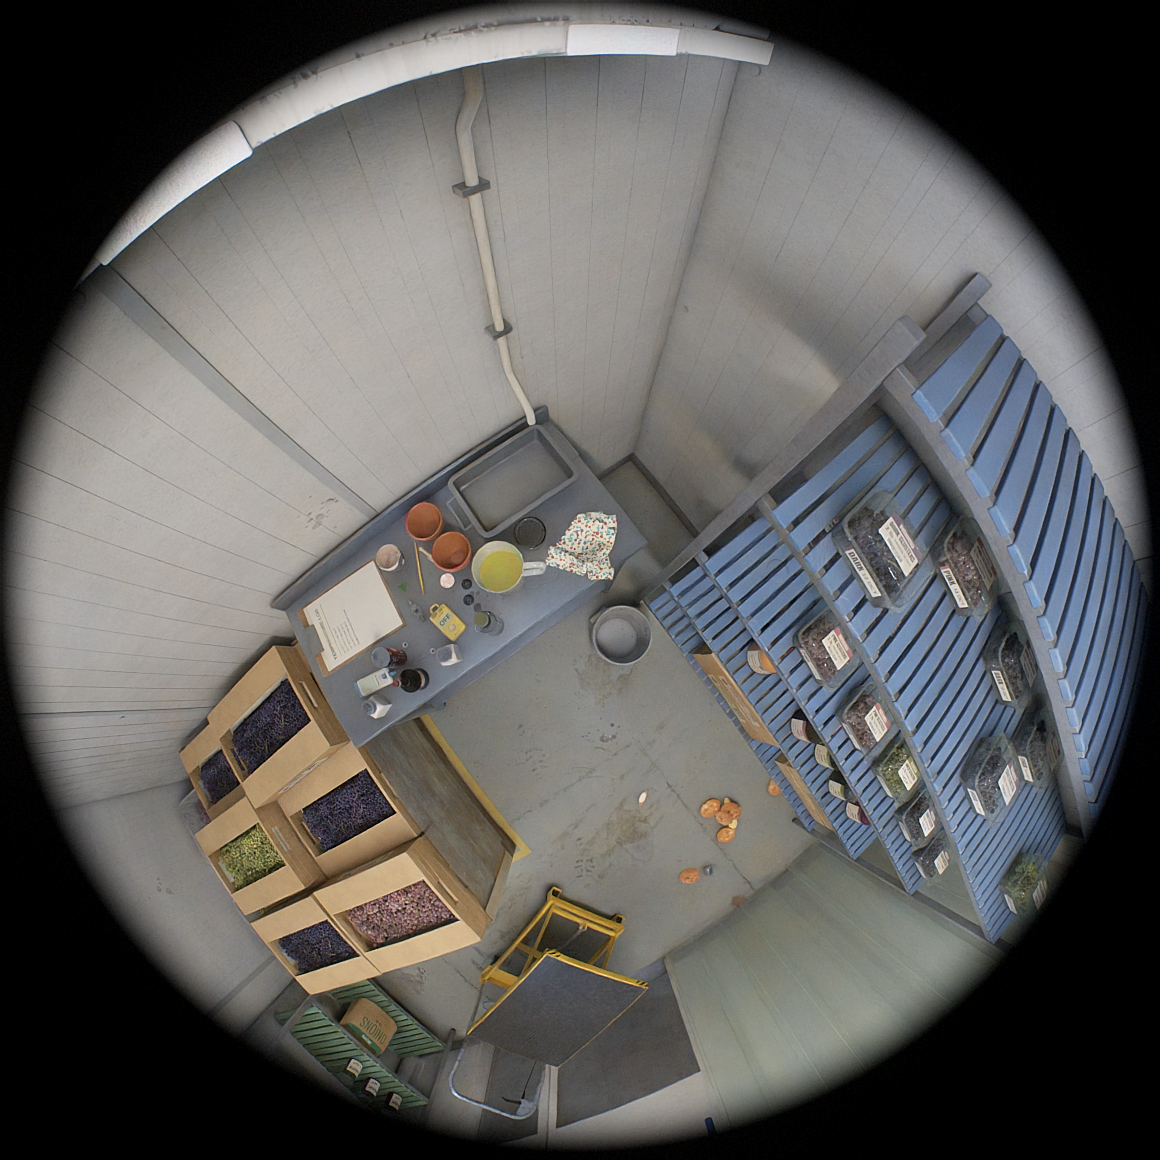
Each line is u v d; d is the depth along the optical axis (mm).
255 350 442
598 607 1952
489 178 429
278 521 806
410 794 1269
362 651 1049
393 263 486
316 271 408
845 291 577
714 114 424
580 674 1884
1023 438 273
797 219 536
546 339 906
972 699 552
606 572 1097
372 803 1169
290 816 1103
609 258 750
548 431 1200
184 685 944
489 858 1396
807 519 622
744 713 1523
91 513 356
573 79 297
